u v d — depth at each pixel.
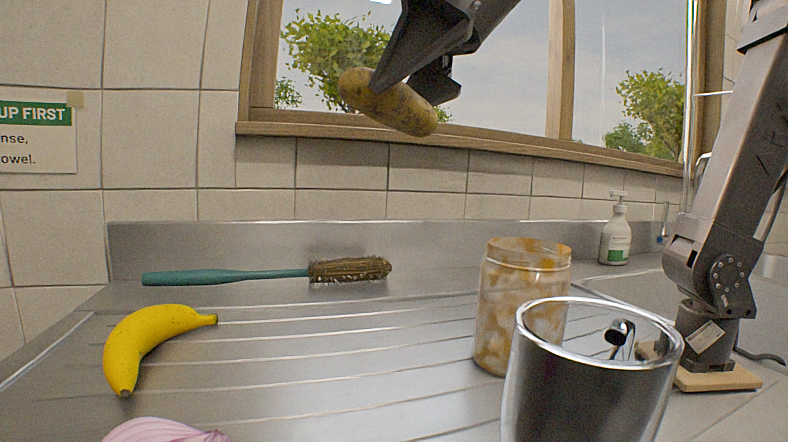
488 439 0.227
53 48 0.382
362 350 0.347
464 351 0.358
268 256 0.535
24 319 0.421
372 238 0.593
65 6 0.378
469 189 0.668
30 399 0.202
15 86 0.375
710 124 1.013
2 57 0.361
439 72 0.334
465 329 0.411
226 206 0.519
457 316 0.449
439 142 0.598
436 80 0.334
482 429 0.238
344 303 0.465
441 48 0.232
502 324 0.383
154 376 0.257
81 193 0.430
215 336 0.345
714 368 0.280
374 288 0.523
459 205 0.666
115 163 0.443
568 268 0.300
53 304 0.435
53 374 0.233
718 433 0.215
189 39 0.451
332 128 0.530
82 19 0.388
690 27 0.750
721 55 0.949
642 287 0.684
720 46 0.948
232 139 0.505
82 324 0.317
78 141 0.416
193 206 0.500
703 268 0.266
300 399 0.260
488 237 0.676
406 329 0.404
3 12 0.352
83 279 0.448
